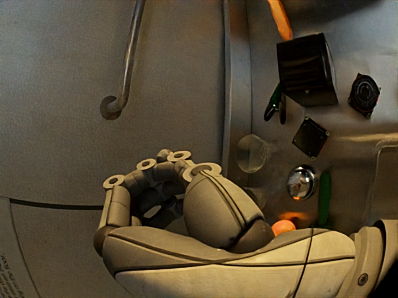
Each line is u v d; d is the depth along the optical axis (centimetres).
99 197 27.1
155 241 5.7
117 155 29.7
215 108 44.8
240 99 46.2
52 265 18.9
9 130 18.3
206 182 7.6
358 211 20.8
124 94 23.8
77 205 24.4
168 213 13.4
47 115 22.7
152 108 34.4
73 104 25.5
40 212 20.1
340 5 26.7
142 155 32.6
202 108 42.1
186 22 40.7
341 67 28.8
